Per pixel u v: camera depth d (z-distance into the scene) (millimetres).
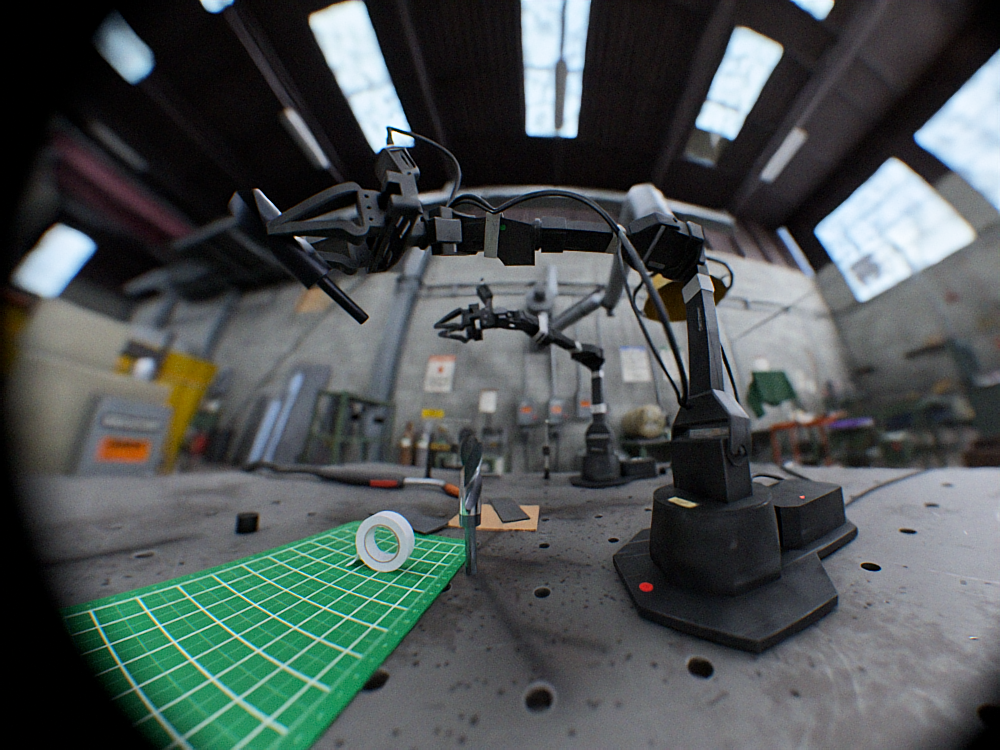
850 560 97
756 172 3923
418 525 259
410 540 169
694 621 93
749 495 149
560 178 4868
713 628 84
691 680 60
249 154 2386
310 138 2495
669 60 2347
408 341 3101
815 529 135
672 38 1999
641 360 3246
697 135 3632
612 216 4715
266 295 3241
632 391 3067
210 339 2537
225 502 153
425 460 2363
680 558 140
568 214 4615
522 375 3044
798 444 2633
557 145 3702
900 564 66
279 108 1973
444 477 644
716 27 1557
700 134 3592
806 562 110
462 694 57
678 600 116
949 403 948
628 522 309
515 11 1739
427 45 1981
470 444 225
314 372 2741
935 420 1744
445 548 215
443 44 2037
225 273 2654
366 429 1684
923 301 2088
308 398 2512
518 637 101
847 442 949
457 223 220
